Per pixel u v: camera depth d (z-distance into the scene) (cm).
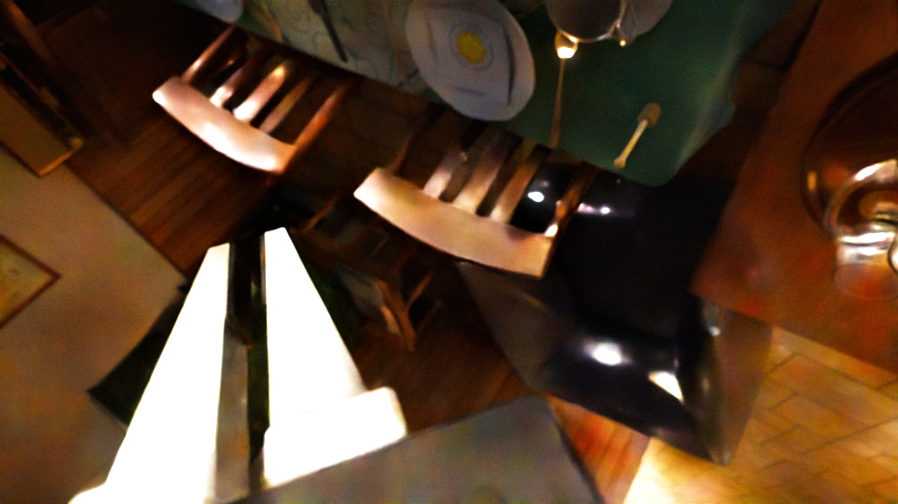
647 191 124.3
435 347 363.9
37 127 194.3
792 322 82.6
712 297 89.1
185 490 8.9
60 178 235.3
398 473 7.8
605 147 70.2
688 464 347.1
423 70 76.2
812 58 51.6
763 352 135.2
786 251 72.2
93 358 293.0
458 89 76.2
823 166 59.2
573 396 163.3
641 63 57.5
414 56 74.8
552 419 8.3
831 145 56.9
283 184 363.6
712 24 50.0
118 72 198.3
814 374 199.2
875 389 186.4
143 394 297.1
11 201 222.3
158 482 9.1
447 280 339.6
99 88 194.8
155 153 269.7
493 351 350.4
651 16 50.8
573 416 330.8
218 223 328.0
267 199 356.7
